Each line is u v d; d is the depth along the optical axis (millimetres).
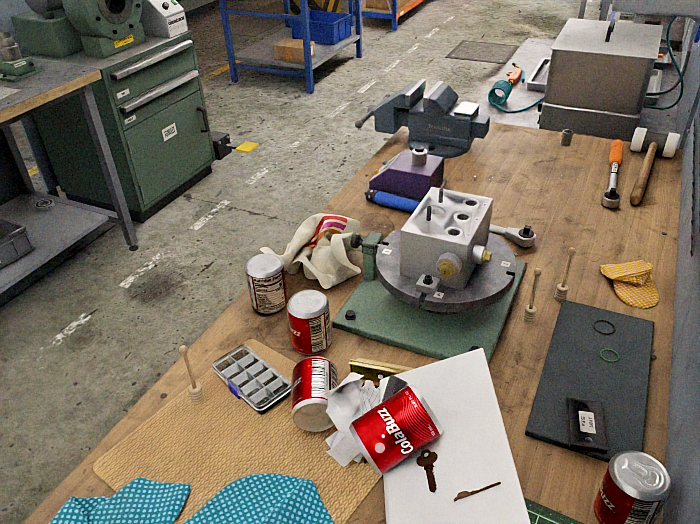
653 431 825
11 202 2858
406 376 777
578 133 1749
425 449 677
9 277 2369
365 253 1064
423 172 1303
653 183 1379
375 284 1086
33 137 2944
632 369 903
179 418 867
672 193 1340
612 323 983
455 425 687
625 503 665
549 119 1765
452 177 1434
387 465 649
